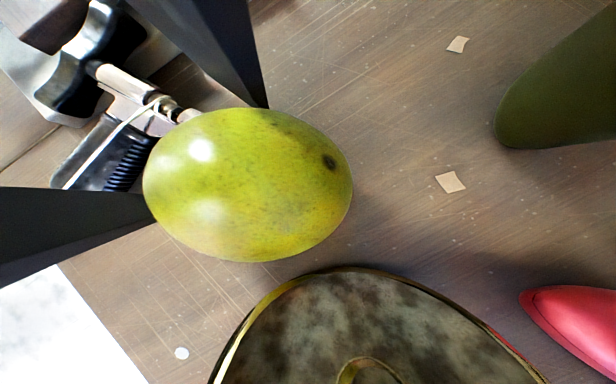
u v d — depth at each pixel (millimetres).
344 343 73
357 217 102
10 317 197
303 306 84
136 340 117
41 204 52
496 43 95
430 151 98
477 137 95
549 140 69
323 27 108
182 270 114
